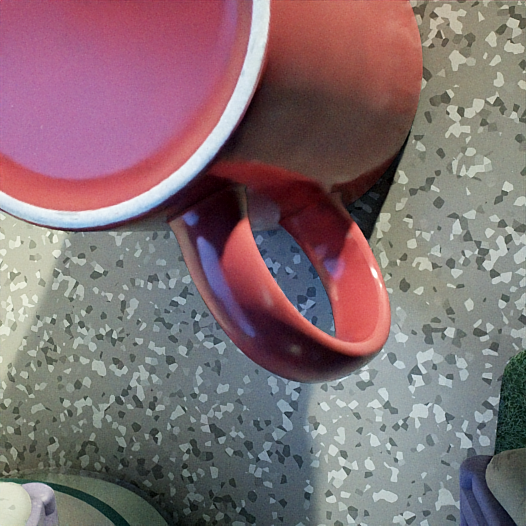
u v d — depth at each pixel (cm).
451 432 27.7
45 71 21.9
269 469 30.0
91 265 32.6
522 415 24.0
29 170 22.1
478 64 27.4
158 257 31.6
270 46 19.6
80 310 32.8
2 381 34.1
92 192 21.4
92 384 32.6
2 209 22.2
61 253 33.1
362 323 25.5
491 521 9.4
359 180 27.3
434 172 27.9
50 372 33.3
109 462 32.4
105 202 21.1
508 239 27.1
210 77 20.2
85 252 32.7
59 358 33.2
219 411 30.7
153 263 31.7
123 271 32.1
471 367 27.5
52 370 33.3
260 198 23.6
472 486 10.0
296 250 29.6
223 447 30.7
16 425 33.9
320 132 23.1
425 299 28.0
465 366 27.6
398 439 28.4
